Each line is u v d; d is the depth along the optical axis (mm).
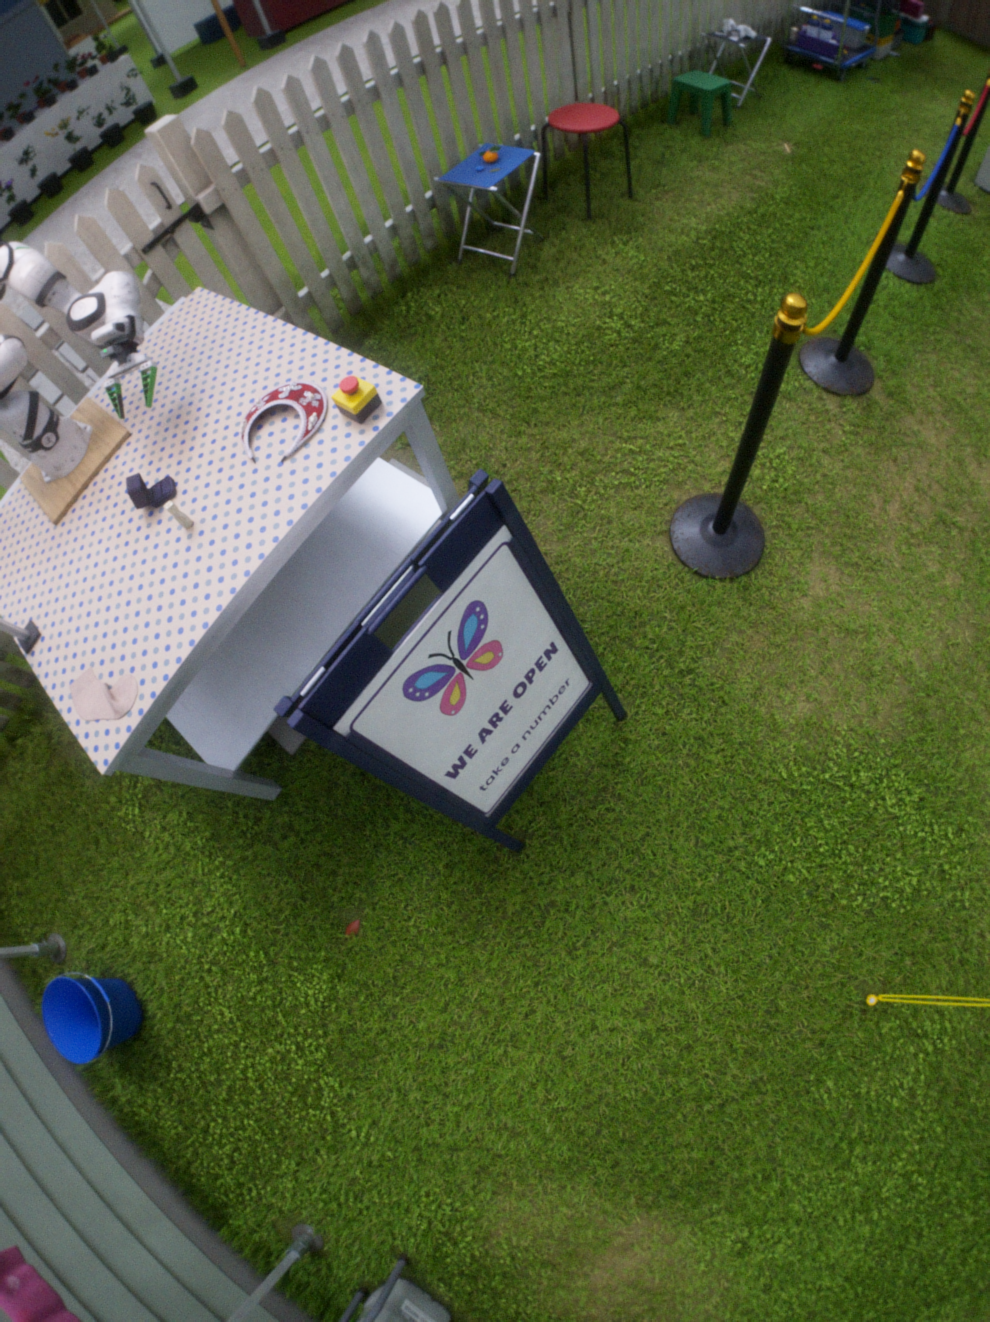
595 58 2006
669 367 1957
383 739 989
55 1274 765
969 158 2254
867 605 1638
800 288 2020
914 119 2417
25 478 1283
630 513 1820
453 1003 1469
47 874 1745
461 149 2607
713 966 1429
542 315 2118
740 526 1727
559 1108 1370
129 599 1118
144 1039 1546
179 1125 1451
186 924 1637
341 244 2407
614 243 2207
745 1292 1099
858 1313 998
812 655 1622
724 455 1840
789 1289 1066
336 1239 1300
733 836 1502
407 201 2487
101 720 1048
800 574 1694
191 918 1619
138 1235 1083
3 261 914
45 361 1361
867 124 2395
